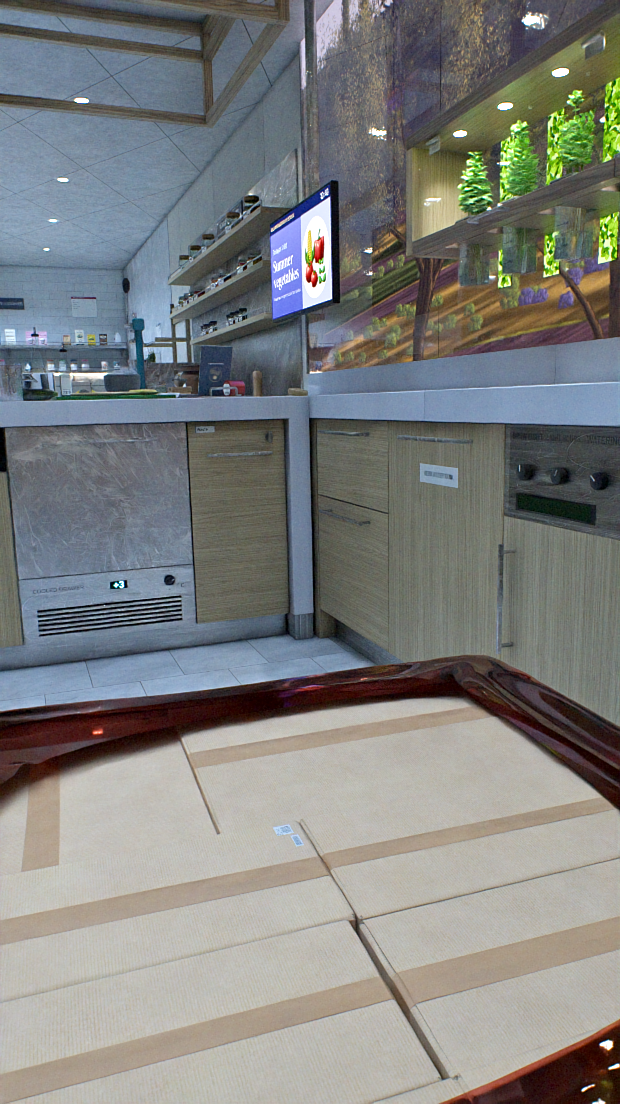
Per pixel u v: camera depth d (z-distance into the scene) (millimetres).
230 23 3229
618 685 1506
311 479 2972
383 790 822
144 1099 456
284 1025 507
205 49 3517
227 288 4803
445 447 2032
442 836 723
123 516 2741
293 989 539
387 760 889
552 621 1679
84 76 4080
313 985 542
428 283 2833
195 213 6096
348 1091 458
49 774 886
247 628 3045
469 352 2622
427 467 2128
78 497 2677
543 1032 501
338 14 3337
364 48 3141
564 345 2169
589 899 631
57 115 4615
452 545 2041
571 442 1572
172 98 4398
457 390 1927
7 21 3484
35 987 546
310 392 4020
